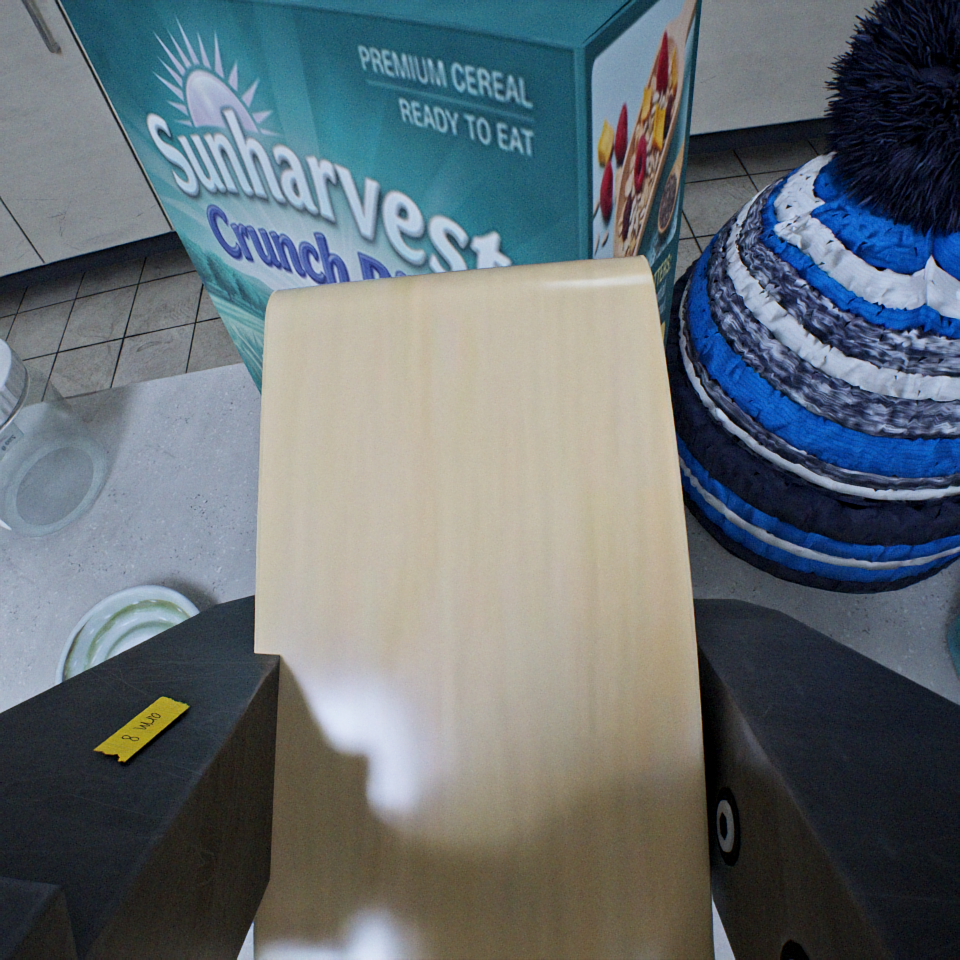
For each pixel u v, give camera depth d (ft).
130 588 1.344
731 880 0.233
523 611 0.287
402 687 0.288
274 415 0.330
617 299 0.313
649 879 0.251
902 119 0.708
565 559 0.289
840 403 0.884
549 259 0.551
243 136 0.709
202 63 0.658
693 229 5.337
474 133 0.504
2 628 1.447
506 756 0.273
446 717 0.282
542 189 0.501
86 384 5.813
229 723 0.246
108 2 0.681
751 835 0.217
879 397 0.853
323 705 0.292
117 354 5.934
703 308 1.071
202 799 0.214
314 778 0.285
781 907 0.190
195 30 0.624
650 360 0.303
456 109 0.497
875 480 0.913
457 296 0.328
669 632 0.274
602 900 0.252
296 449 0.323
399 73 0.506
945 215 0.749
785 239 0.922
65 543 1.537
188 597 1.396
